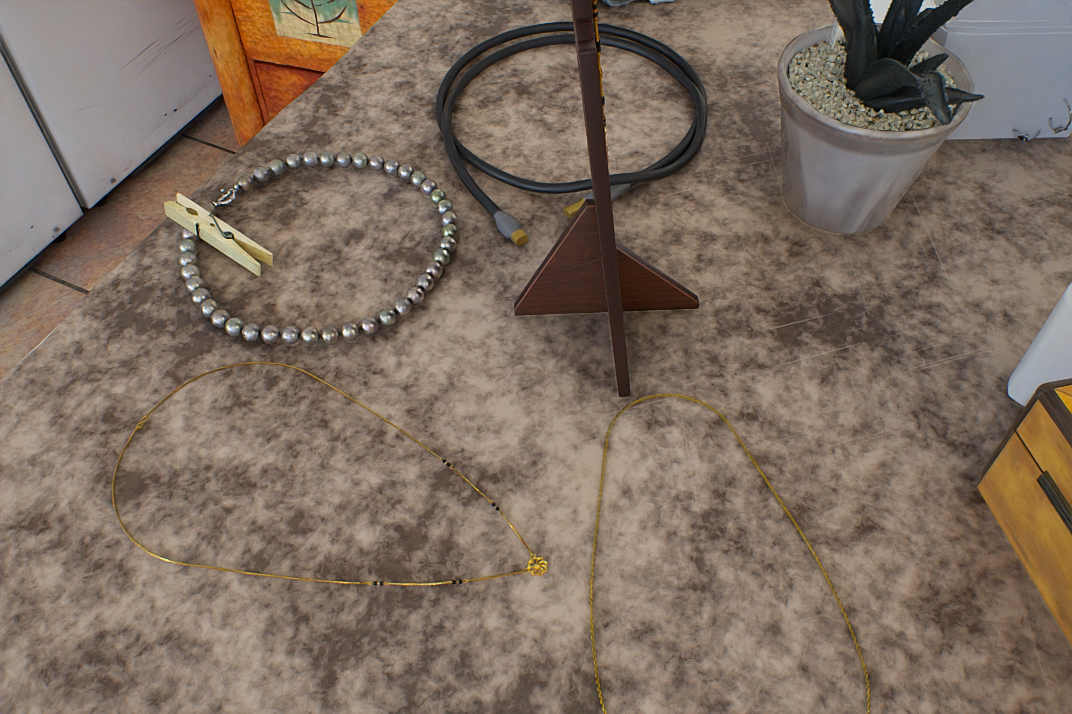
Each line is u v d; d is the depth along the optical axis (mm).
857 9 472
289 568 425
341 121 627
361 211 572
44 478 455
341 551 430
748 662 396
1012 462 417
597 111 342
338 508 444
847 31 498
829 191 528
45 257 1811
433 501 446
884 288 530
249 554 429
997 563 424
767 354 500
